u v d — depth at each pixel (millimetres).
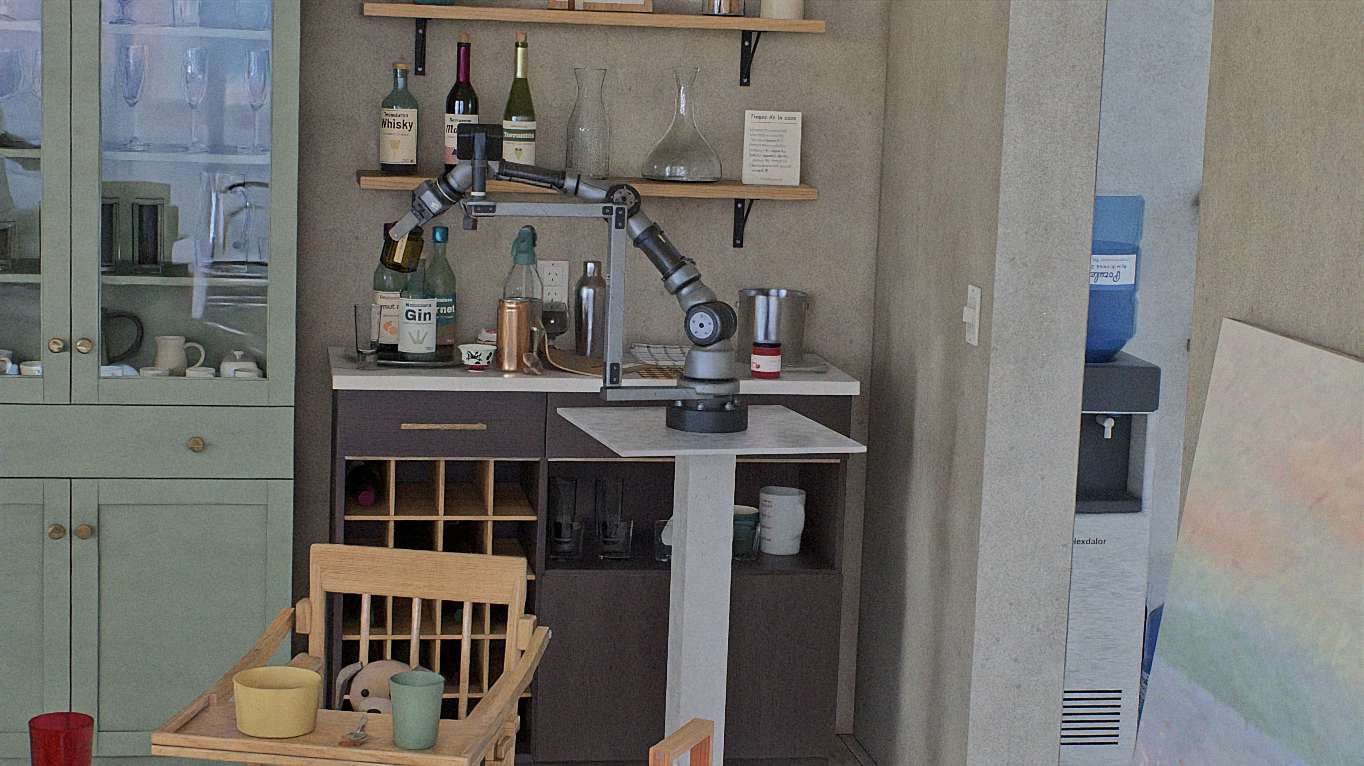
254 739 3207
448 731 3333
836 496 5486
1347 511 3185
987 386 4941
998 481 4970
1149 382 5610
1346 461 3209
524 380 5274
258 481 5279
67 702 5281
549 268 5695
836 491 5487
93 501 5224
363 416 5241
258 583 5321
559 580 5371
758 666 5481
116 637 5286
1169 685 3659
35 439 5183
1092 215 4917
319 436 5672
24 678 5265
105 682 5297
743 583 5445
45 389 5171
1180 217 5950
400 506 5417
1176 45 5881
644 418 5116
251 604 5325
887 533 5702
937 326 5307
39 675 5270
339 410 5230
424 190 5040
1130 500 5643
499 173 5000
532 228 5585
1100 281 5565
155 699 5321
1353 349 3302
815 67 5739
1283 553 3350
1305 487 3315
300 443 5667
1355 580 3136
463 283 5675
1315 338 3420
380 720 3372
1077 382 4967
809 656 5498
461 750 3250
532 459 5339
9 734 5271
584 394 5316
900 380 5604
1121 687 5715
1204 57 5898
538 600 5391
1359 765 3053
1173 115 5907
